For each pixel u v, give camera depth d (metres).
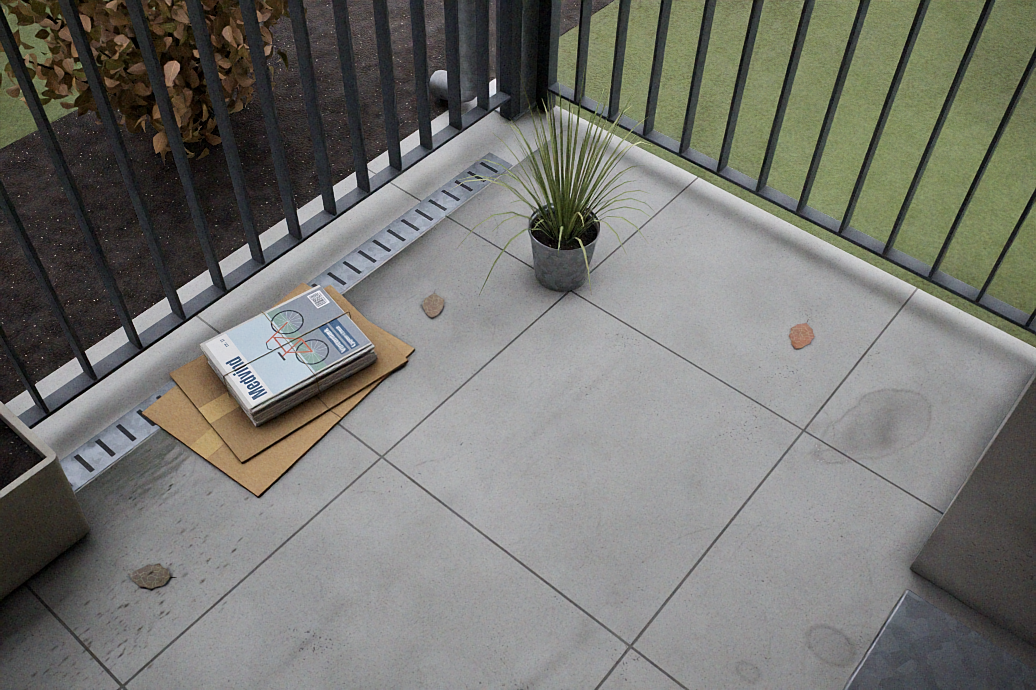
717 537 1.825
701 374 2.081
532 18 2.481
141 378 2.045
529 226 2.170
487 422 1.988
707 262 2.303
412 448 1.943
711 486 1.898
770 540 1.823
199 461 1.913
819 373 2.089
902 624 0.821
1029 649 1.694
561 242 2.144
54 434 1.949
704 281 2.262
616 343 2.133
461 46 2.475
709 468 1.925
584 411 2.011
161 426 1.958
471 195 2.441
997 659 0.803
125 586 1.739
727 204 2.439
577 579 1.764
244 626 1.694
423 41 2.199
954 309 2.219
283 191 2.121
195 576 1.754
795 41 2.044
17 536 1.644
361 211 2.396
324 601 1.727
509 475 1.906
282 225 2.358
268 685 1.628
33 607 1.709
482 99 2.523
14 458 1.647
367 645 1.676
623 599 1.740
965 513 1.615
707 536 1.826
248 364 1.972
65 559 1.771
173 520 1.827
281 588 1.742
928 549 1.726
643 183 2.485
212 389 2.012
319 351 1.998
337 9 1.975
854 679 0.789
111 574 1.753
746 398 2.041
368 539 1.809
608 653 1.675
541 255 2.154
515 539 1.815
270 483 1.876
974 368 2.106
